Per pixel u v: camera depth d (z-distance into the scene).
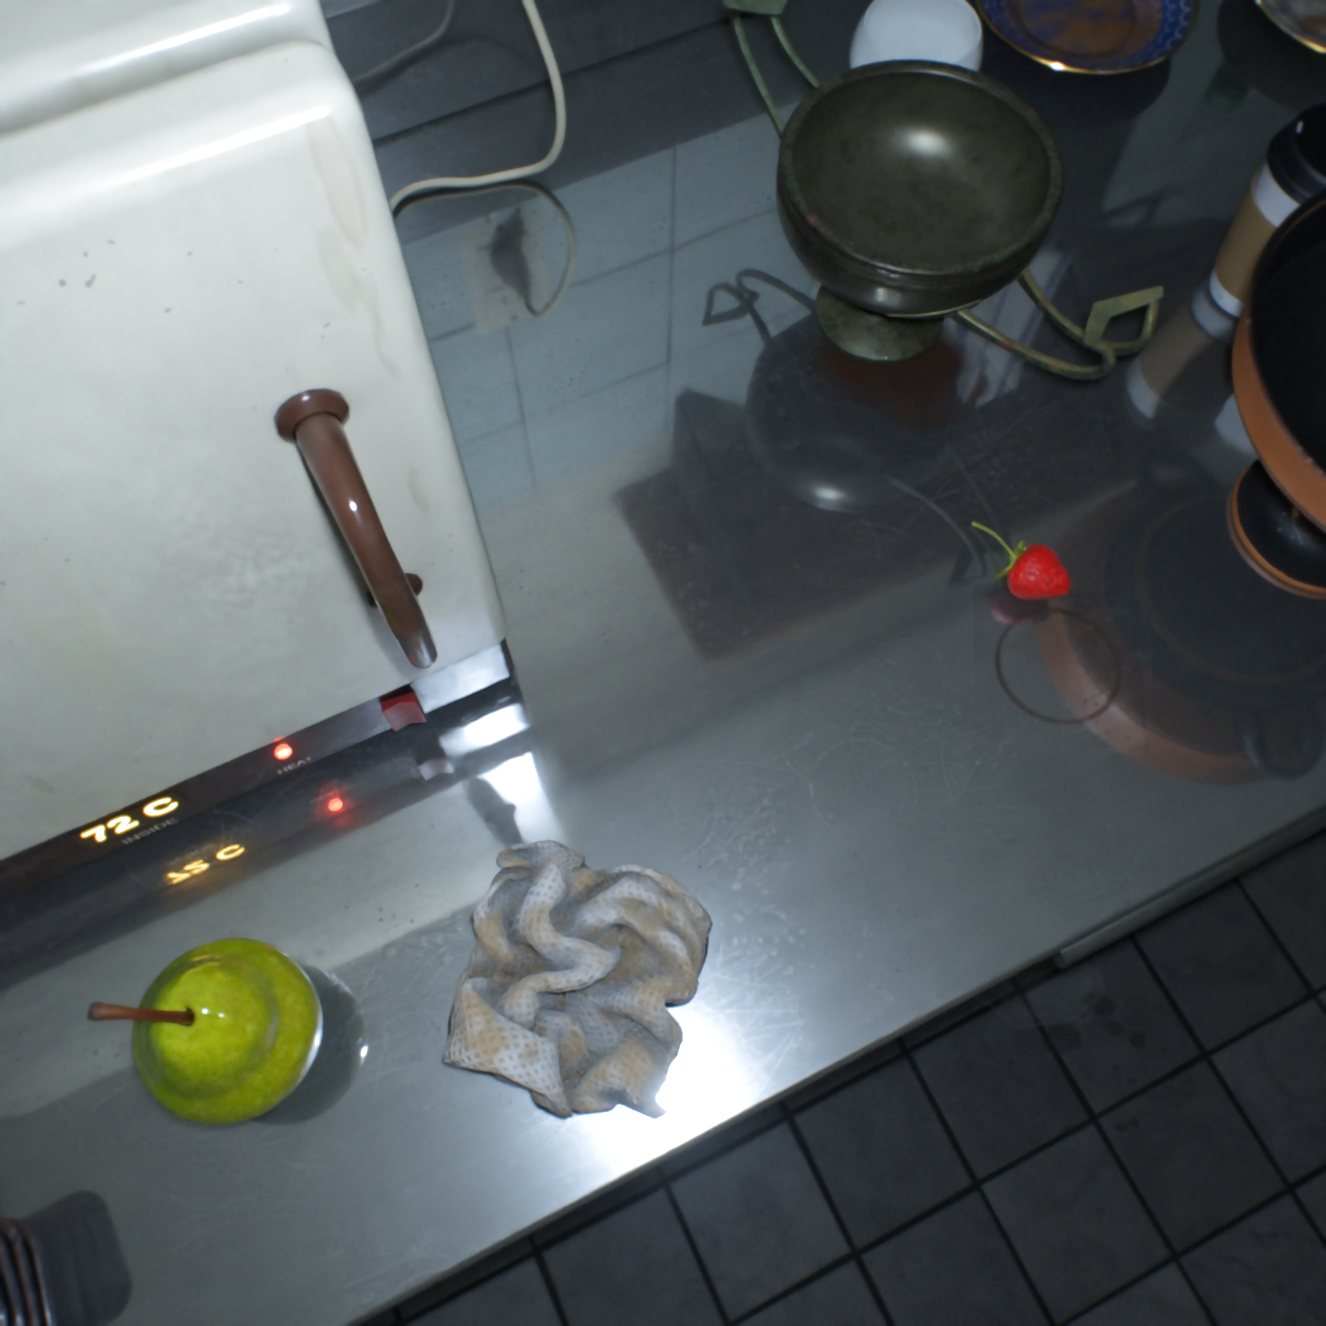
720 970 0.517
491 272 0.665
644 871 0.506
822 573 0.593
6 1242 0.444
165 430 0.291
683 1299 1.217
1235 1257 1.235
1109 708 0.566
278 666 0.423
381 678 0.471
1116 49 0.725
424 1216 0.479
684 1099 0.497
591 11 0.691
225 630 0.385
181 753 0.447
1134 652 0.578
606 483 0.613
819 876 0.534
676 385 0.637
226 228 0.247
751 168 0.697
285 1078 0.449
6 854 0.454
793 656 0.575
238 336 0.275
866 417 0.629
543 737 0.558
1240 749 0.559
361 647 0.439
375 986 0.514
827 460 0.619
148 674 0.387
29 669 0.353
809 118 0.584
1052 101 0.719
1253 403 0.482
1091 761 0.556
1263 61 0.733
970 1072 1.305
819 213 0.606
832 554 0.597
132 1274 0.470
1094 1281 1.226
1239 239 0.615
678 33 0.734
